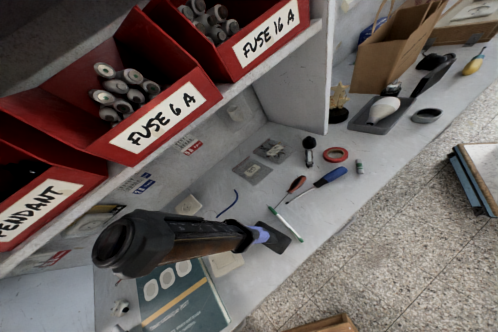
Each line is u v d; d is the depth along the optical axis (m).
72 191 0.173
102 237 0.103
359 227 0.993
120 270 0.089
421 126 0.380
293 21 0.194
